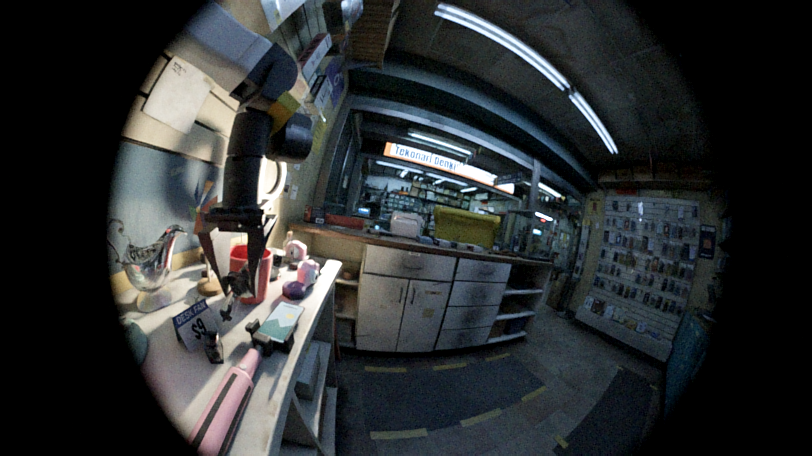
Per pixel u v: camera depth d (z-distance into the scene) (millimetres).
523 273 1914
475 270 1254
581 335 1539
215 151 233
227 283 125
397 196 6831
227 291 121
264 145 139
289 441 141
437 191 7183
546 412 572
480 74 1269
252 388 80
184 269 158
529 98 1359
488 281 1298
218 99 163
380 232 1241
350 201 3561
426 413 694
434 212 2233
